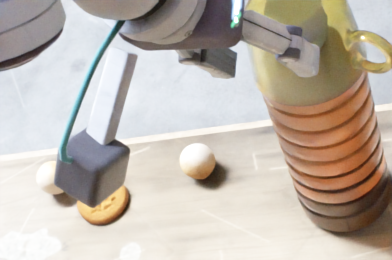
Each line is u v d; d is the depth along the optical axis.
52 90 2.171
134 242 0.720
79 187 0.402
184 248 0.704
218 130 0.767
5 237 0.758
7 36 0.302
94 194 0.399
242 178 0.729
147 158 0.768
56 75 2.199
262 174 0.726
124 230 0.729
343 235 0.673
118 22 0.397
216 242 0.699
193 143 0.765
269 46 0.463
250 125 0.761
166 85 2.081
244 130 0.759
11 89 2.212
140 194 0.747
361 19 2.043
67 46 2.252
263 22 0.457
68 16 2.320
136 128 2.025
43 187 0.755
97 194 0.400
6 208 0.777
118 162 0.401
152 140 0.779
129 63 0.402
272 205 0.706
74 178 0.401
